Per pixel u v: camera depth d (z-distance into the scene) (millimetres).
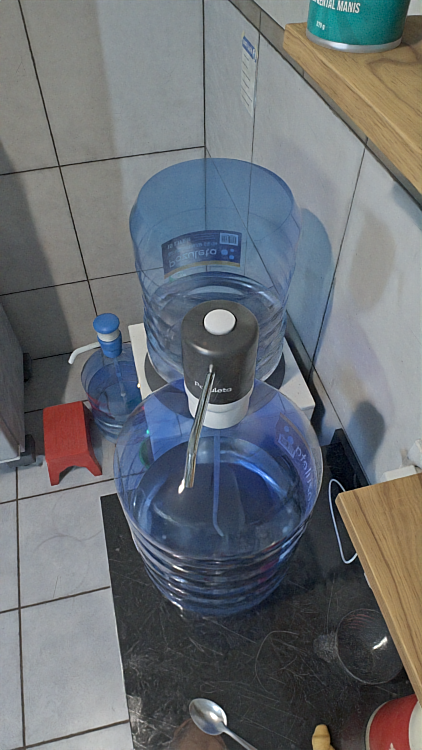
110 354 1691
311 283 1010
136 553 904
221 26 1247
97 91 1478
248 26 1059
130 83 1483
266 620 831
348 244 818
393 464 813
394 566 449
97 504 1858
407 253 657
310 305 1039
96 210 1788
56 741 1400
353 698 758
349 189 777
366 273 778
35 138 1540
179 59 1463
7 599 1647
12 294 1983
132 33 1380
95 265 1975
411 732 553
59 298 2058
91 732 1415
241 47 1132
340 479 991
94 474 1920
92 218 1810
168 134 1636
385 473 713
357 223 774
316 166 877
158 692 766
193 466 396
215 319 450
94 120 1542
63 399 2158
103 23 1343
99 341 1648
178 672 784
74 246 1883
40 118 1497
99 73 1441
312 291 1013
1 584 1678
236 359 442
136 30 1376
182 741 725
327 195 858
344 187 792
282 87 952
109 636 1577
